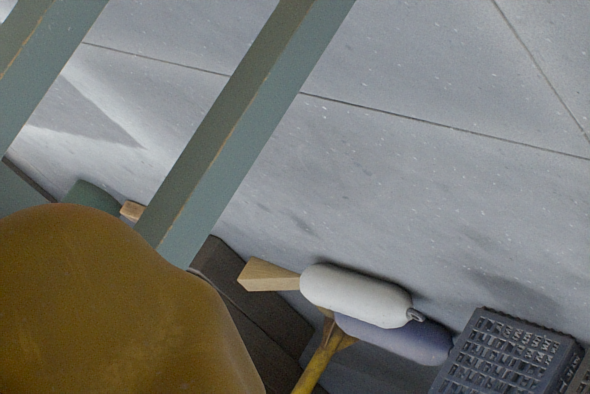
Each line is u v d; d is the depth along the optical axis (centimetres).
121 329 12.0
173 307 12.3
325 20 236.6
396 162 364.6
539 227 350.6
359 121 353.3
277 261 521.9
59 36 202.1
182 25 361.2
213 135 229.3
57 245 11.9
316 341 607.1
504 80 289.4
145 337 12.1
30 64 199.8
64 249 11.9
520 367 453.5
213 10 341.0
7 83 197.9
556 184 321.6
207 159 227.0
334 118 360.9
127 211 559.3
